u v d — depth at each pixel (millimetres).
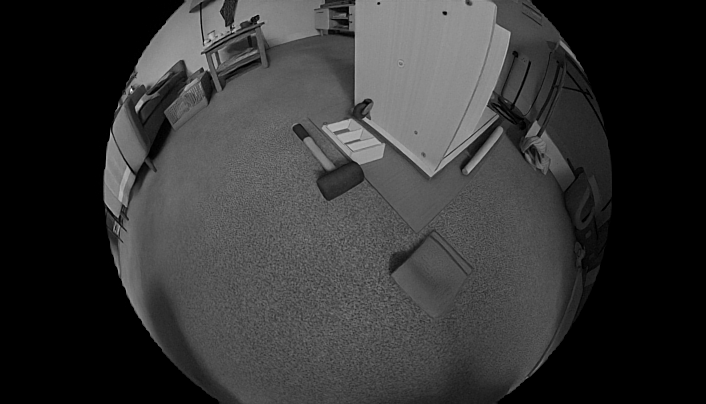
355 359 220
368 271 324
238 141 527
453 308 270
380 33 291
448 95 274
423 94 322
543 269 265
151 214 337
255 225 367
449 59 220
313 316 270
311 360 212
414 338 242
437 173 447
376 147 492
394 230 370
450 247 340
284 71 887
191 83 633
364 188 426
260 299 278
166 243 295
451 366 181
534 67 441
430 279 294
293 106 628
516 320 205
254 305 268
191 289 246
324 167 424
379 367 206
